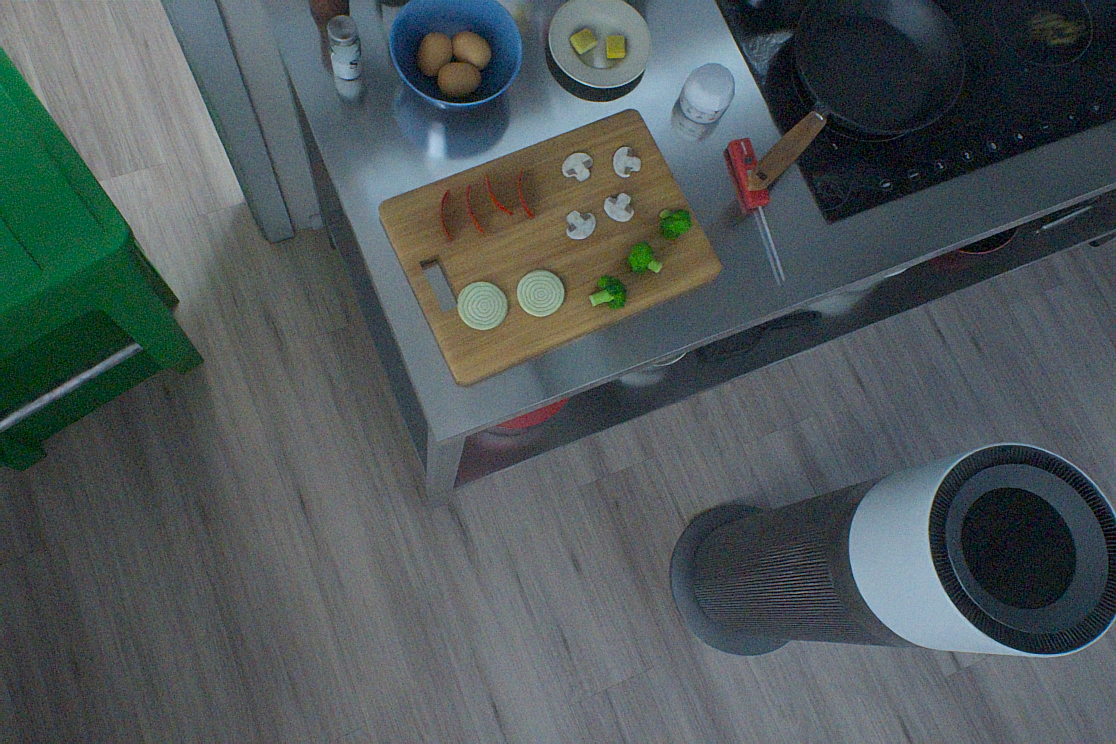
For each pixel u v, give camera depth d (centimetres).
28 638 177.1
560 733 184.3
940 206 126.7
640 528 197.0
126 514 184.9
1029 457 108.6
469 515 193.2
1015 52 134.2
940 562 103.7
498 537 192.7
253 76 147.9
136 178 203.3
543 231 116.5
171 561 183.6
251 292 199.8
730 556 169.0
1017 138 130.4
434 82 120.9
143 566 182.8
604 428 180.5
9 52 207.1
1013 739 195.4
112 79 208.6
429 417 110.2
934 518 105.3
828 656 195.0
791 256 121.9
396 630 185.4
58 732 173.7
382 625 185.3
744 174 122.2
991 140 129.8
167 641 179.8
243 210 204.4
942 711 195.0
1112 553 106.5
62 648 177.3
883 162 126.8
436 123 120.5
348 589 186.3
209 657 180.0
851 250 123.3
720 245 121.1
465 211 115.8
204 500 187.4
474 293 112.5
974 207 127.3
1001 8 135.9
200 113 209.1
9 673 175.2
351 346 199.5
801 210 123.9
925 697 195.3
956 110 130.4
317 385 196.3
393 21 115.6
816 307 193.1
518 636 188.1
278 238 201.9
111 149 204.3
